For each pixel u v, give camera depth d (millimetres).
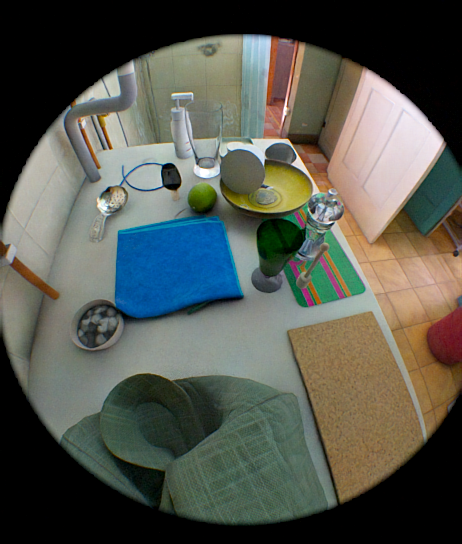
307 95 1908
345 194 1809
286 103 2101
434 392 1074
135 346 313
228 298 362
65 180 428
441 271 1539
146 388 236
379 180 1414
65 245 400
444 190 1440
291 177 489
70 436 163
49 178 370
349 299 375
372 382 296
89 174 479
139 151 582
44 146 339
